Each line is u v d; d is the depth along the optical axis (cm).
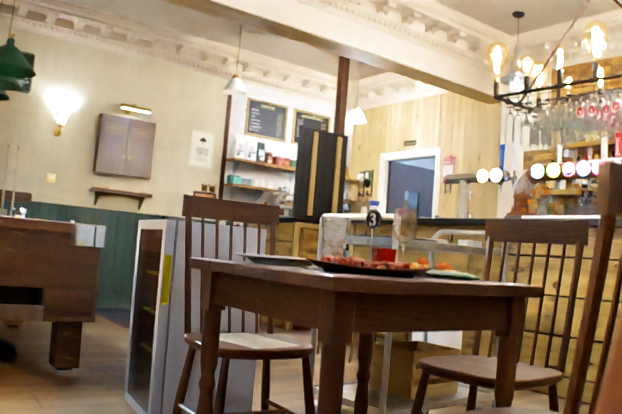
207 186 734.8
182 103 718.4
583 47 574.3
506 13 557.4
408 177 824.2
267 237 660.0
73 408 266.8
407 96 783.1
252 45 713.2
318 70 792.1
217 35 687.1
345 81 666.2
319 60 750.1
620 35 543.9
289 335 575.9
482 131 683.3
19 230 309.1
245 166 766.7
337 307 127.1
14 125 608.0
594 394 99.5
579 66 582.3
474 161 687.9
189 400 254.2
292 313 141.9
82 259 328.1
